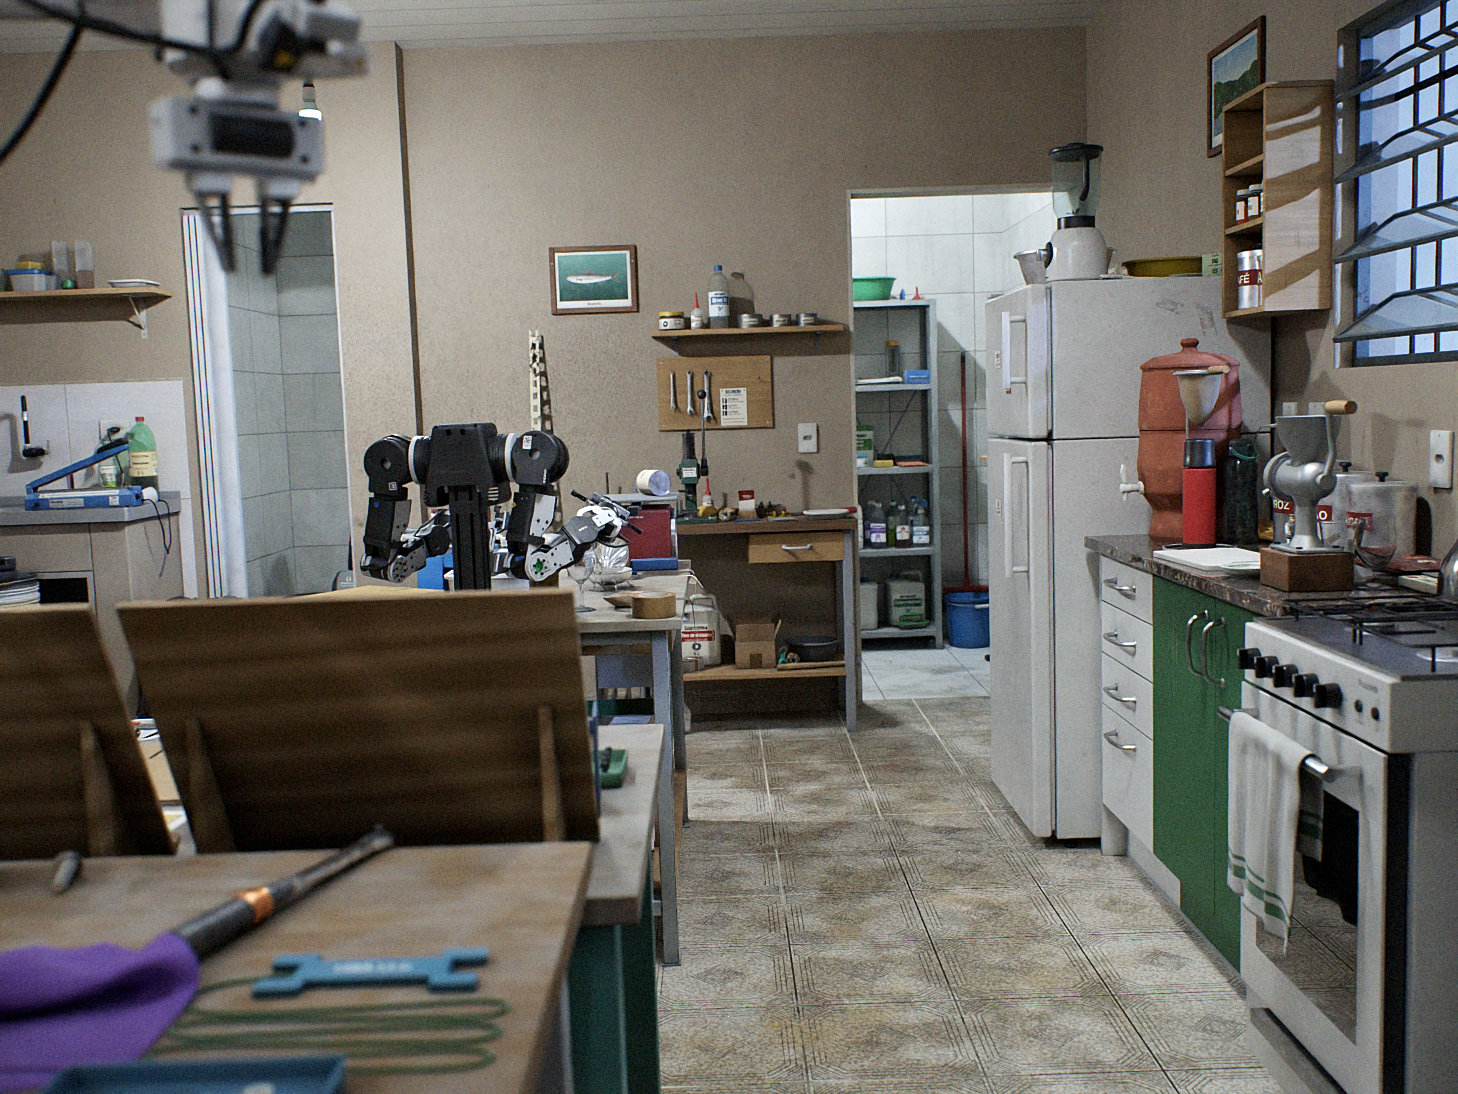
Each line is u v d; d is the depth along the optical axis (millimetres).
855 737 5212
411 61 5444
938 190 5497
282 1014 935
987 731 5236
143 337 5427
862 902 3494
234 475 5541
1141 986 2945
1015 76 5457
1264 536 3414
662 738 1941
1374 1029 1951
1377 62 3298
